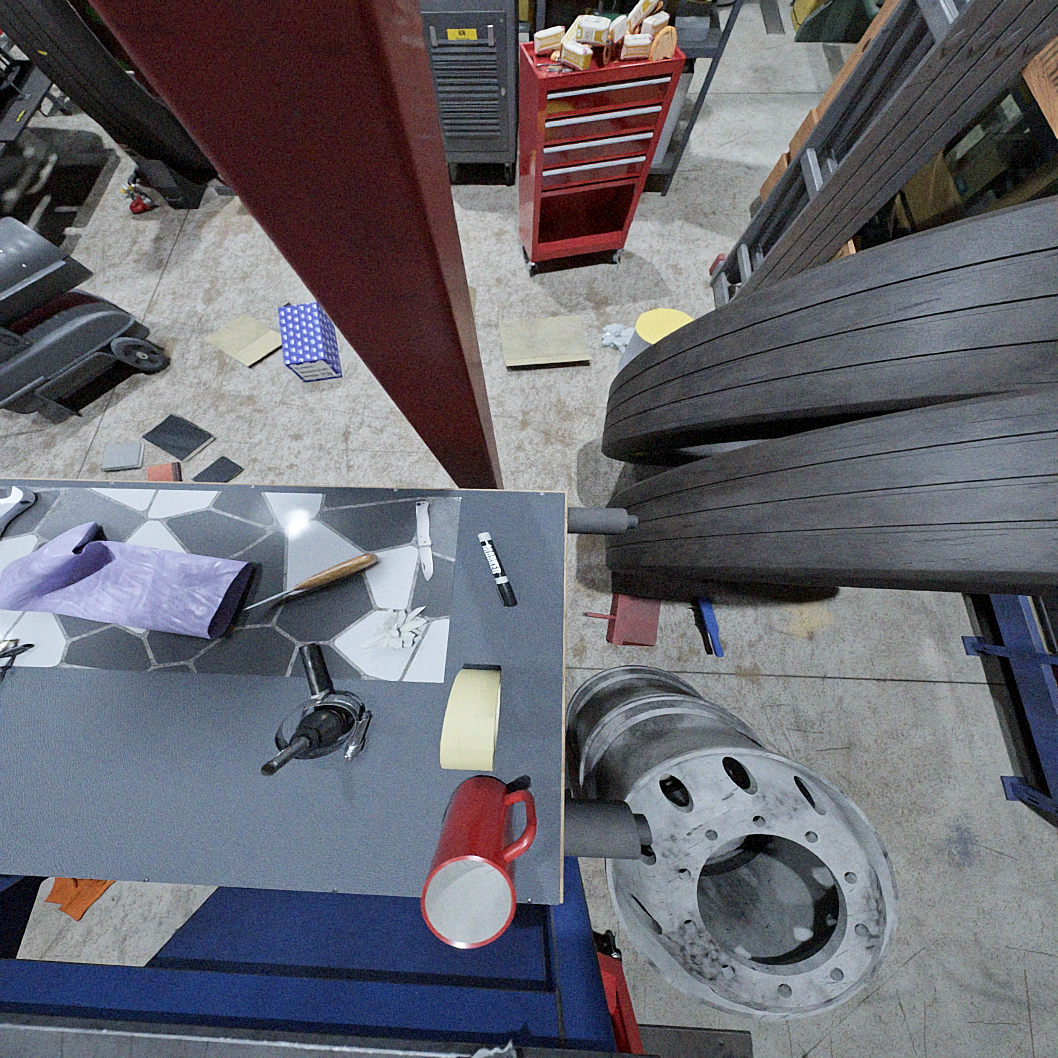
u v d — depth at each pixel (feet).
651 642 3.666
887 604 3.729
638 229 5.244
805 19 6.204
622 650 3.652
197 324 4.910
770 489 1.286
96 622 1.211
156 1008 0.829
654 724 2.486
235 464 4.276
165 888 3.176
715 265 4.825
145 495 1.336
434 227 0.508
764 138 5.736
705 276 4.978
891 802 3.253
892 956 2.959
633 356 4.073
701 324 1.635
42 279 3.608
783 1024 2.858
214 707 1.134
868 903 1.648
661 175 5.546
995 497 0.901
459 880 0.859
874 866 1.850
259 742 1.104
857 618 3.696
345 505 1.311
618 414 2.395
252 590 1.231
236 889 1.252
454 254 0.645
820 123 3.108
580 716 3.305
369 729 1.108
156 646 1.186
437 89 4.369
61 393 4.221
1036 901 3.040
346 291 0.603
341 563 1.153
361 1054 0.725
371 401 4.521
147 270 5.200
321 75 0.335
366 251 0.524
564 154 3.590
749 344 1.468
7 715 1.139
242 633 1.192
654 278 4.985
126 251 5.312
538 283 4.999
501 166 5.669
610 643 3.673
